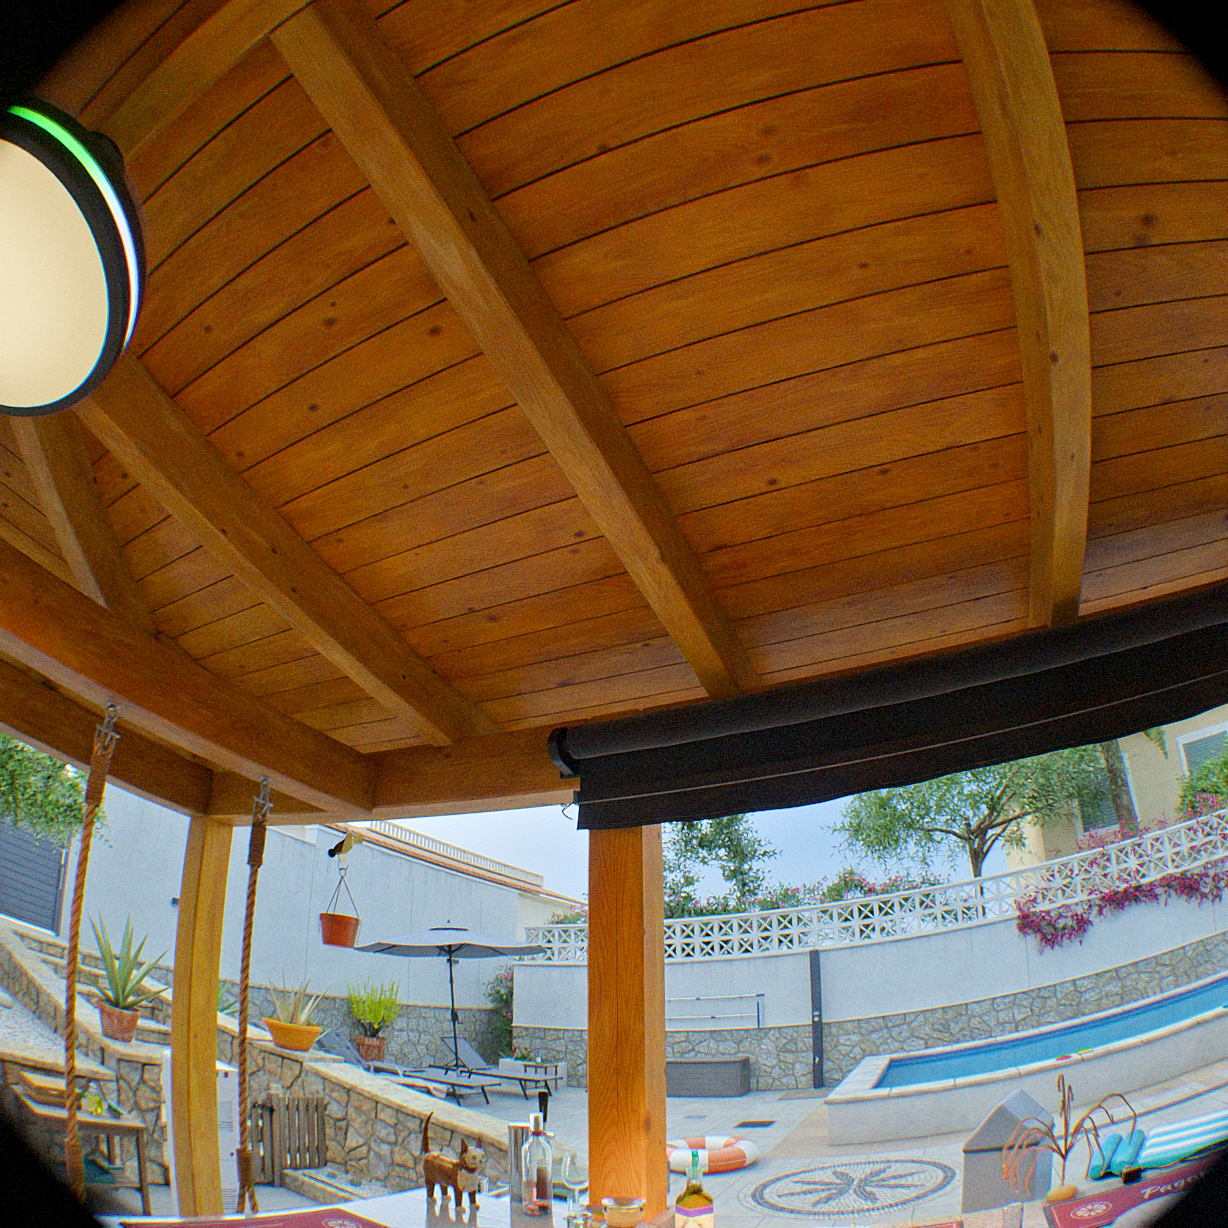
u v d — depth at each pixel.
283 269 1.020
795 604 1.660
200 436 1.295
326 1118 3.570
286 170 0.871
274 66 0.719
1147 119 0.663
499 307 0.930
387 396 1.251
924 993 8.299
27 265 0.505
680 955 10.089
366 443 1.336
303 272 1.028
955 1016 7.922
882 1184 3.376
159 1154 2.380
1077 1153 2.852
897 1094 4.756
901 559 1.516
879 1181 3.456
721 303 1.075
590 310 1.103
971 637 1.721
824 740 1.498
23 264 0.502
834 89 0.762
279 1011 4.261
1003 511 1.374
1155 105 0.634
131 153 0.656
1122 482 1.264
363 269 1.035
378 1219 1.118
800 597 1.639
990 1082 4.478
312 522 1.519
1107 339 1.010
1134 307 0.945
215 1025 1.993
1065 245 0.752
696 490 1.403
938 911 9.175
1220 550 1.374
